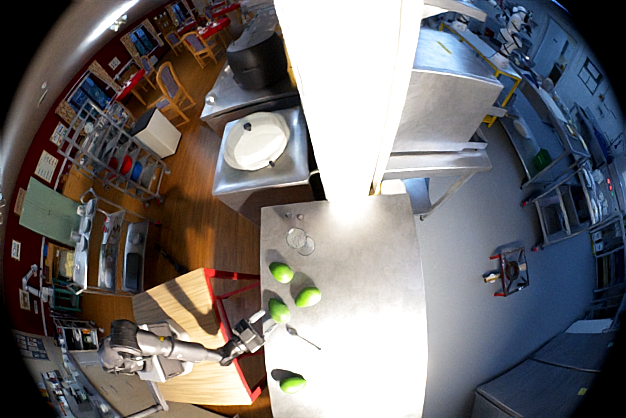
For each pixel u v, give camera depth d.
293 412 0.463
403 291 0.553
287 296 0.600
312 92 0.262
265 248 0.659
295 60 0.215
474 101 0.414
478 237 1.371
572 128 0.550
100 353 0.209
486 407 0.628
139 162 1.744
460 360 1.077
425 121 0.535
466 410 0.852
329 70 0.225
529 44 1.190
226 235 1.714
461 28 1.140
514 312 1.076
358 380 0.482
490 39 1.029
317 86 0.252
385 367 0.484
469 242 1.375
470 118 0.487
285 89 0.937
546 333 0.843
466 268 1.318
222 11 3.145
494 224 1.370
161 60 4.538
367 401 0.450
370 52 0.194
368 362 0.499
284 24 0.161
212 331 0.566
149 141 1.834
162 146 1.989
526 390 0.431
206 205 1.851
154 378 0.362
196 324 0.579
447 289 1.301
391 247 0.601
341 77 0.237
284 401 0.482
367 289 0.573
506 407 0.430
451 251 1.385
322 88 0.256
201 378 0.508
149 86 3.599
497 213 1.392
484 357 1.021
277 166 0.811
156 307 0.618
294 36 0.172
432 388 1.043
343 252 0.619
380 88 0.253
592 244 0.810
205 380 0.505
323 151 0.409
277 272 0.569
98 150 1.019
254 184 0.801
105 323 1.604
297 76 0.242
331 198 0.649
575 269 0.900
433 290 1.321
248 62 0.777
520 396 0.425
